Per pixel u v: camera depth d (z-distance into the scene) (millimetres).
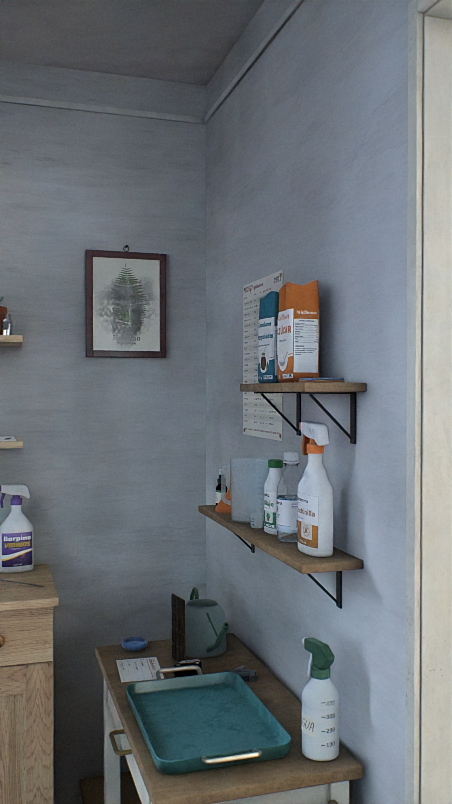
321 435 1441
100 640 2390
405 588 1275
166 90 2428
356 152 1443
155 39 2142
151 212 2419
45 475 2332
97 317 2357
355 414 1444
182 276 2453
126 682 1784
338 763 1398
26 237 2305
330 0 1552
